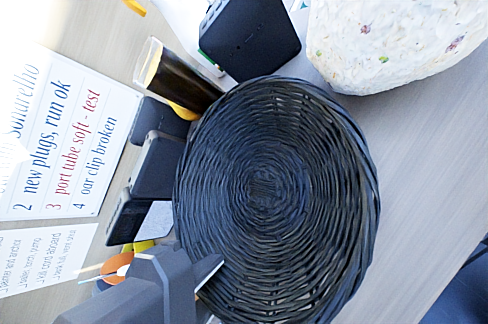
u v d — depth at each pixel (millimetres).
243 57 218
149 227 303
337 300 87
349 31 90
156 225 312
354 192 103
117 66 345
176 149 250
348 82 110
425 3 70
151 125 332
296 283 124
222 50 206
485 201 102
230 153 250
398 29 79
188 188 242
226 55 213
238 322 125
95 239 465
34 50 266
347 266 98
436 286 107
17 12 247
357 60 97
